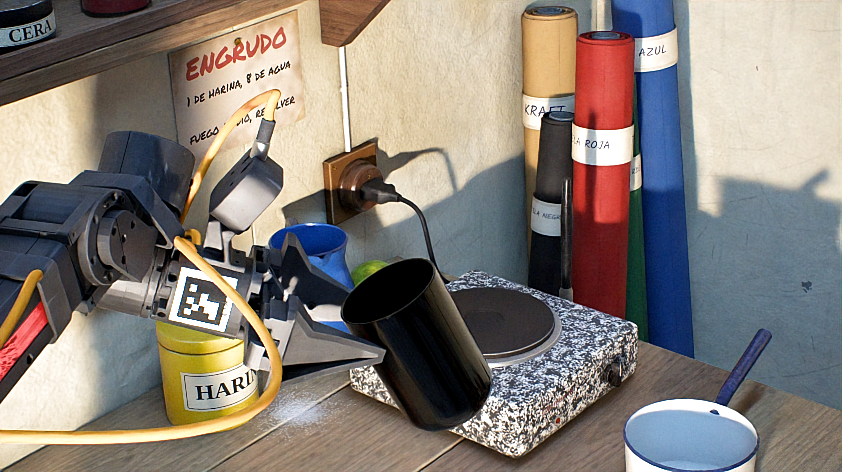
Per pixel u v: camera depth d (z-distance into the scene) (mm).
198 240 1006
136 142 986
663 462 1521
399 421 1614
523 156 2167
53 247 874
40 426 1588
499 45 2052
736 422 1476
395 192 1826
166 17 1348
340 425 1611
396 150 1935
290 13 1717
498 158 2119
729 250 2217
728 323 2266
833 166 2053
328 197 1843
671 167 2039
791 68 2042
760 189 2143
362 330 998
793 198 2113
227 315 985
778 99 2072
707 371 1686
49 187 919
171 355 1575
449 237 2076
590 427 1590
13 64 1234
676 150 2036
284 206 1796
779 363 2230
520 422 1495
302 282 1054
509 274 2218
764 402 1623
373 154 1880
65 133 1514
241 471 1539
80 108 1521
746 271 2210
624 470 1515
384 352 1001
